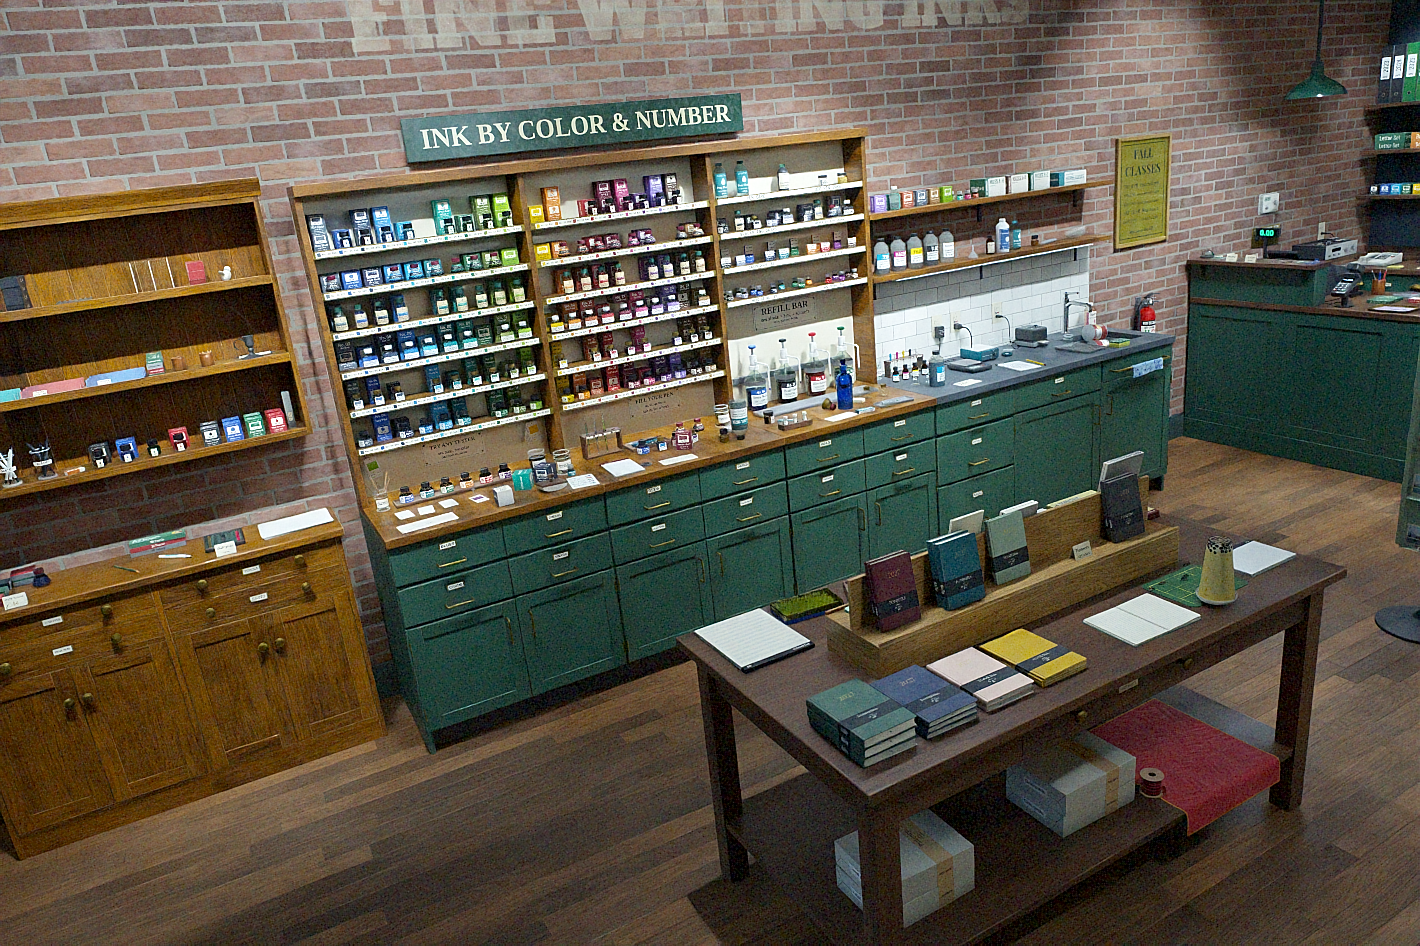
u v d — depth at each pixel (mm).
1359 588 4220
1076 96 5332
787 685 2420
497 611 3704
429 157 3741
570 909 2873
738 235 4320
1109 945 2543
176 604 3407
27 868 3305
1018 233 5170
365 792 3539
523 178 3951
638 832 3174
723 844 2884
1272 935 2515
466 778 3560
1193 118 5819
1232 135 6025
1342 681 3568
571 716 3895
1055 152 5352
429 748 3734
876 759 2080
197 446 3528
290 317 3682
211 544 3542
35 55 3134
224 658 3532
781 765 3442
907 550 4664
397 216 3751
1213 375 6136
